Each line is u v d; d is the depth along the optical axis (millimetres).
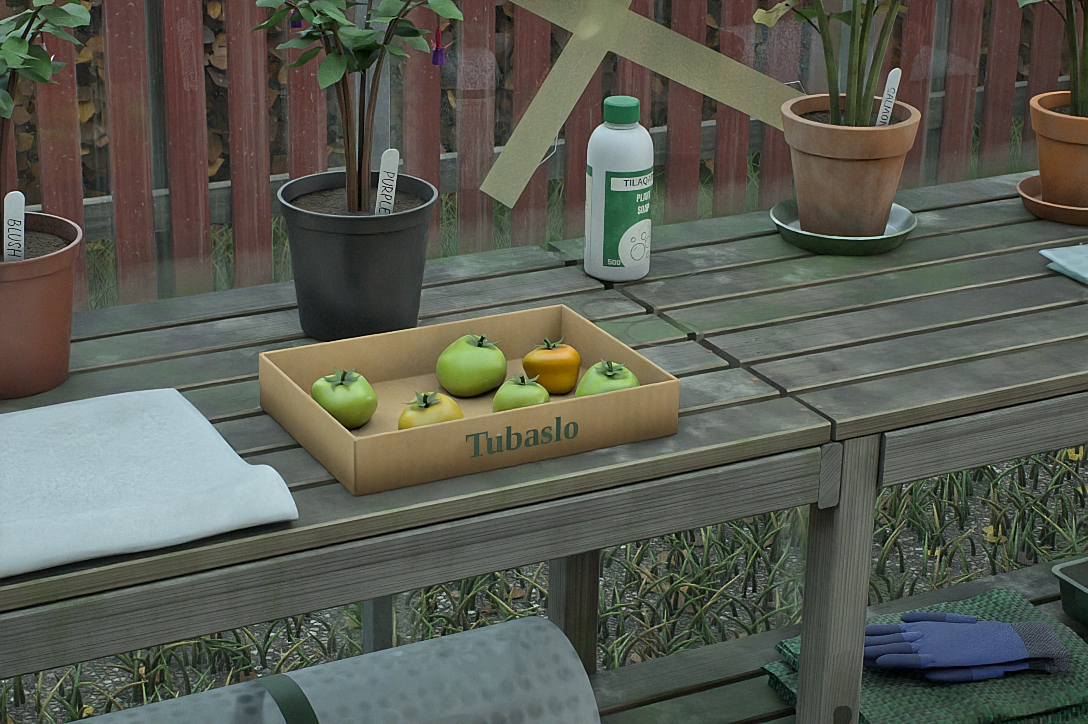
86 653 1687
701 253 2384
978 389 2038
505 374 1988
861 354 2115
